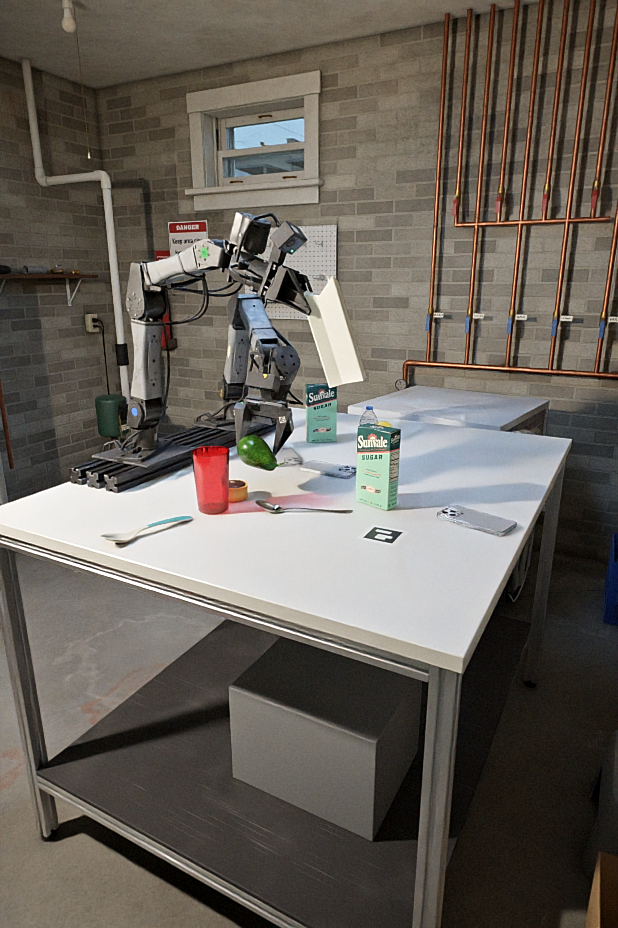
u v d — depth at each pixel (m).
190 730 1.591
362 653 0.889
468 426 2.186
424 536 1.169
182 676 1.807
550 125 2.653
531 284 2.858
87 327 3.899
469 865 1.471
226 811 1.349
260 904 1.167
